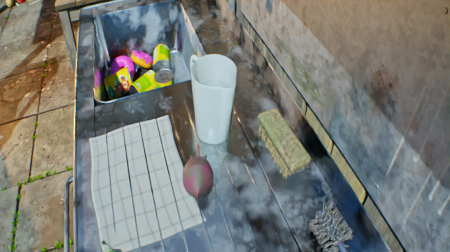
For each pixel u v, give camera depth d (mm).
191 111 846
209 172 639
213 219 636
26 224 1589
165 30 1342
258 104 870
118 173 701
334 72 652
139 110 842
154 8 1275
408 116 477
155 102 865
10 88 2358
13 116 2144
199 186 617
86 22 1160
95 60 1022
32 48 2756
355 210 610
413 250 504
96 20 1188
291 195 677
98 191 663
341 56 620
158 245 594
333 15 620
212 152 754
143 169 712
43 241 1534
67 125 2103
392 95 504
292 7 767
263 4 919
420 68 438
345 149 660
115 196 660
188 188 631
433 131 432
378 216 599
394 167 525
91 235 596
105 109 841
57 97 2296
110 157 730
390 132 522
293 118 804
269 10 889
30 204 1674
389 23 482
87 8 1240
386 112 524
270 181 700
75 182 672
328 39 651
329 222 583
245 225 630
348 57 599
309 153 754
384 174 553
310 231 621
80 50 1029
